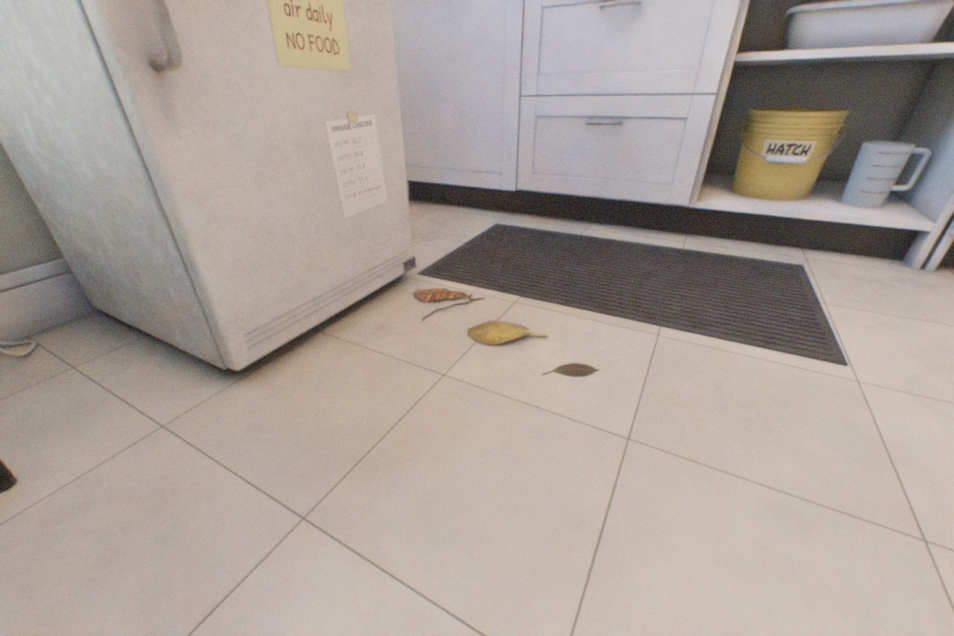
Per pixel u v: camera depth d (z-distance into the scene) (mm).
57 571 417
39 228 820
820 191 1278
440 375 691
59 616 380
